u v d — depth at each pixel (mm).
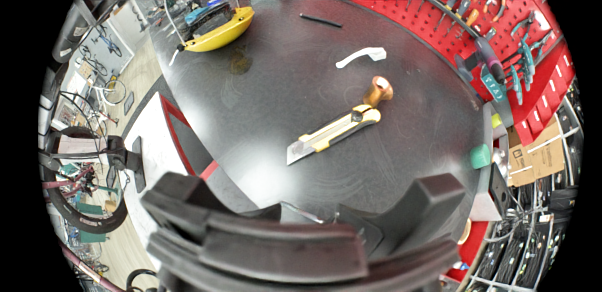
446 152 274
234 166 255
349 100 306
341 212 115
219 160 258
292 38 373
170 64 354
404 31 438
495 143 341
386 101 310
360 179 255
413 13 354
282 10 443
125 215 307
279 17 421
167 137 314
